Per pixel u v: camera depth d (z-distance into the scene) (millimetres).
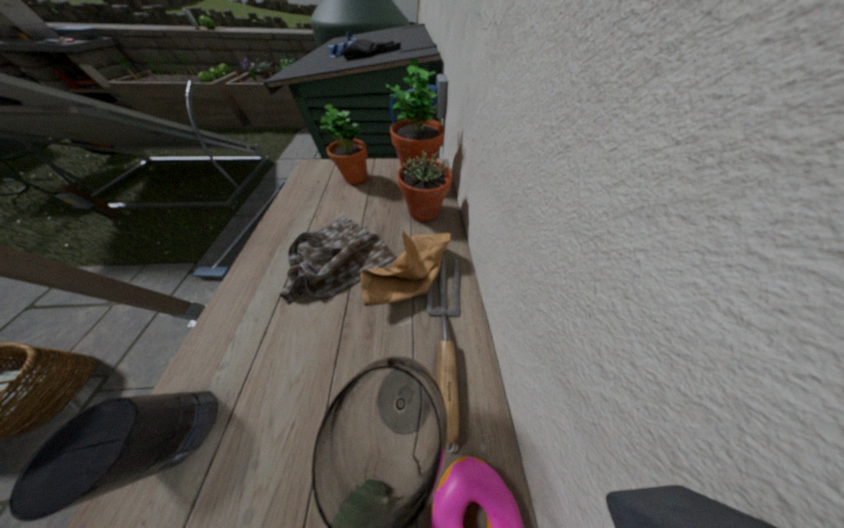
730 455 77
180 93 2345
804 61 60
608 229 123
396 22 1546
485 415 263
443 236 369
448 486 201
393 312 344
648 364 103
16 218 1584
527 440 224
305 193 539
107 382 947
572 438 161
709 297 81
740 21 72
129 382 949
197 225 1582
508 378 271
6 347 862
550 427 184
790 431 64
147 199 1759
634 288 109
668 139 94
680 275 90
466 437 249
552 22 167
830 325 58
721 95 77
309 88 753
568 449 163
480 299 363
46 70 2325
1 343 831
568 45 151
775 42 65
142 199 1757
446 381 258
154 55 2555
